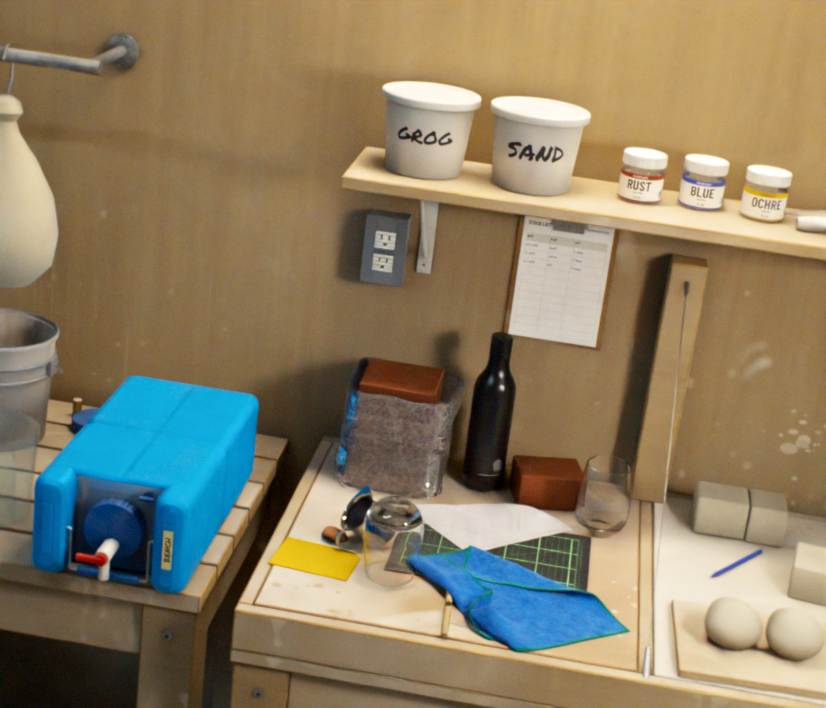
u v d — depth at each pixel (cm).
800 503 267.4
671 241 255.5
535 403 268.3
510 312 263.1
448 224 259.9
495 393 252.9
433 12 248.7
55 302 275.0
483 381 253.7
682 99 247.6
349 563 231.4
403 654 214.4
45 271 273.3
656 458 261.4
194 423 240.9
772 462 265.7
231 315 271.0
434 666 214.4
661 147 250.6
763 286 255.8
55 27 258.4
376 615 218.5
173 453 229.9
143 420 239.8
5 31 259.8
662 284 258.1
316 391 273.5
